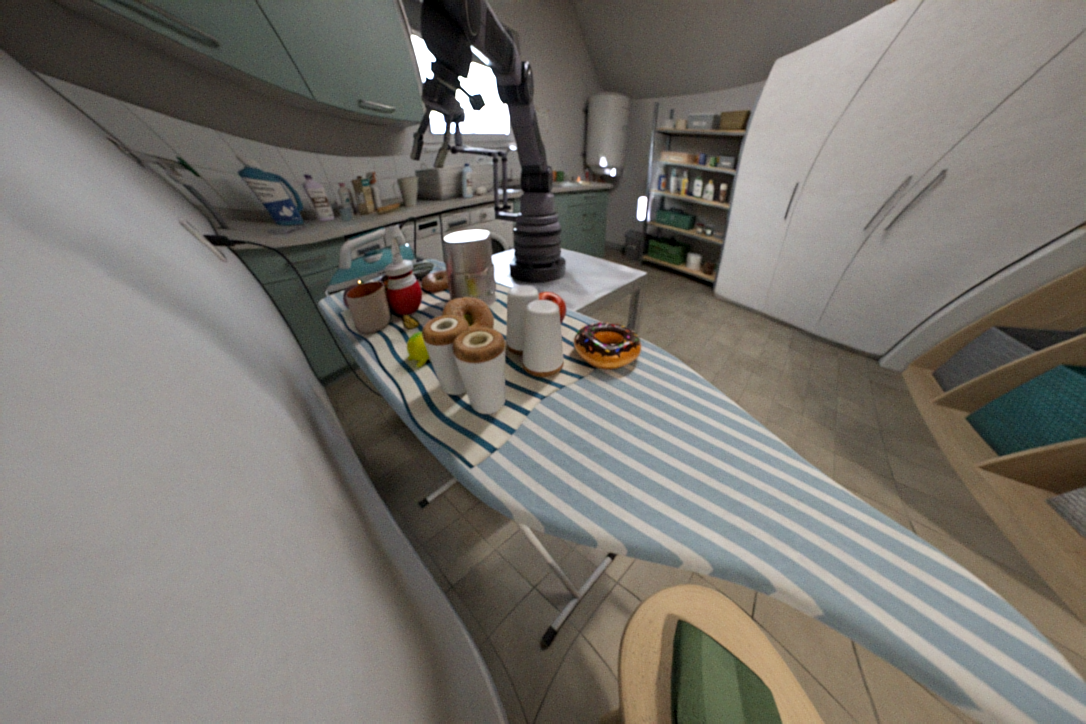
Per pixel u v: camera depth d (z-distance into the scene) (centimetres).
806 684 76.3
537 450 35.2
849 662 80.4
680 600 54.2
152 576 12.8
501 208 212.2
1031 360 139.0
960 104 156.4
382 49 140.3
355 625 22.2
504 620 81.8
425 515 109.8
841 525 26.6
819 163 182.9
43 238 25.3
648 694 44.6
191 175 136.9
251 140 142.1
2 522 11.5
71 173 44.7
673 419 39.4
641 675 45.9
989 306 168.0
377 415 152.3
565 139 292.8
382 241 157.9
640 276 115.3
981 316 170.3
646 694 44.6
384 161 181.1
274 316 97.7
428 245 183.3
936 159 162.3
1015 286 162.8
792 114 182.3
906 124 163.1
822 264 204.3
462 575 92.1
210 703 12.7
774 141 192.2
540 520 28.5
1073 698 21.6
